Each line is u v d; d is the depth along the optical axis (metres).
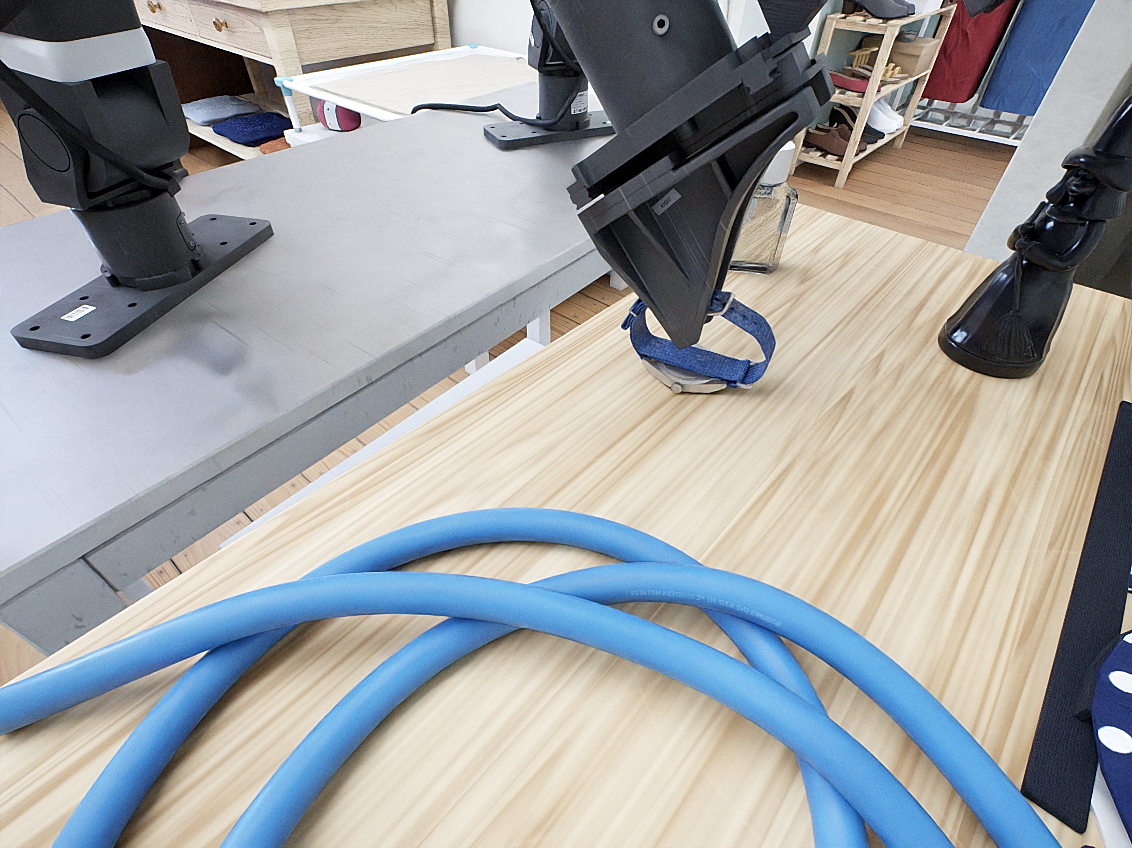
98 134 0.330
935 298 0.382
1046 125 0.444
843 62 2.651
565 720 0.183
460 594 0.185
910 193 2.539
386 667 0.182
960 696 0.191
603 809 0.166
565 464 0.266
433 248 0.489
